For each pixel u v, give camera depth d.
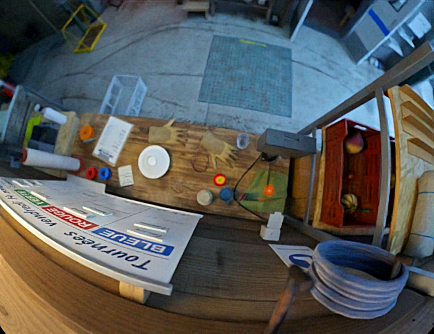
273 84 2.017
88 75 2.051
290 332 0.136
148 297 0.204
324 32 2.167
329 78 2.046
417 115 0.339
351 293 0.142
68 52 2.137
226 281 0.297
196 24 2.143
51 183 0.566
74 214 0.341
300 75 2.040
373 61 2.088
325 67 2.069
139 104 1.981
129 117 1.076
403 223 0.306
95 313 0.116
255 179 1.014
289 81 2.025
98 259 0.201
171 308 0.192
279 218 0.618
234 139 1.058
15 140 0.968
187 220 0.577
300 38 2.131
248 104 1.980
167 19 2.167
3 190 0.242
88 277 0.197
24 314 0.052
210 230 0.656
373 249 0.227
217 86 2.007
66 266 0.195
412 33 1.027
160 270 0.226
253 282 0.301
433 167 0.326
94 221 0.345
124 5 2.260
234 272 0.339
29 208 0.249
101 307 0.130
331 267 0.177
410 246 0.259
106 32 2.163
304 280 0.106
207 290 0.257
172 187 1.022
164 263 0.250
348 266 0.258
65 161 0.870
